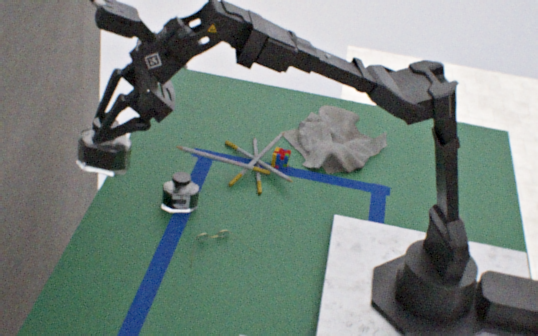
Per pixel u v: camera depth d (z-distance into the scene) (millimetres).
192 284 1420
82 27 2128
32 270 2085
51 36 1903
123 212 1553
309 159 1766
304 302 1421
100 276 1406
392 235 1574
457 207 1304
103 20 985
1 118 1691
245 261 1487
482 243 1622
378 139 1831
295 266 1494
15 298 1991
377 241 1553
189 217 1567
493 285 1410
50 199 2126
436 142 1237
